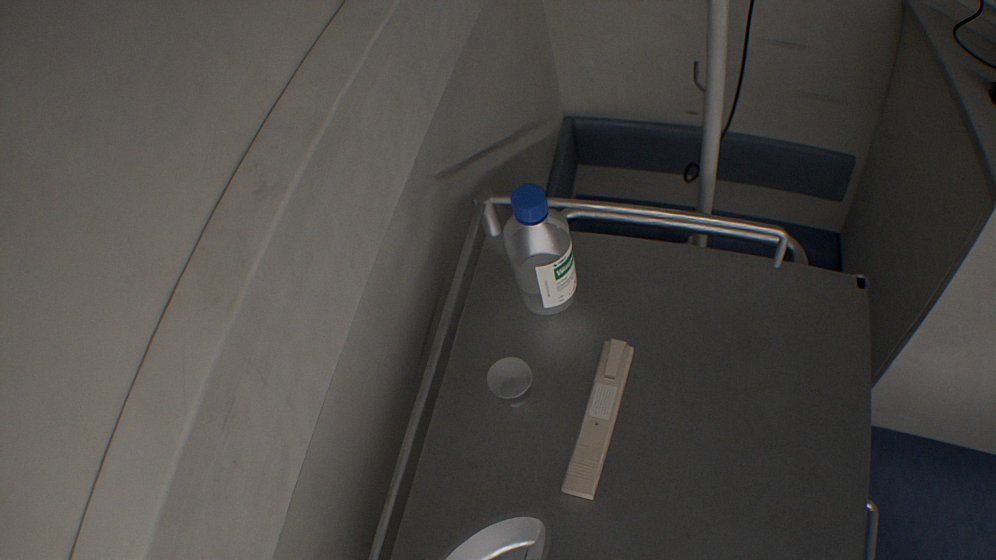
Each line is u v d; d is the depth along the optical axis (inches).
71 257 11.29
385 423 28.22
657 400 22.05
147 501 12.47
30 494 11.46
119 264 12.63
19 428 10.94
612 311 23.70
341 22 16.95
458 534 22.54
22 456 11.12
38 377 11.19
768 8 32.78
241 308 13.69
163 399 13.26
